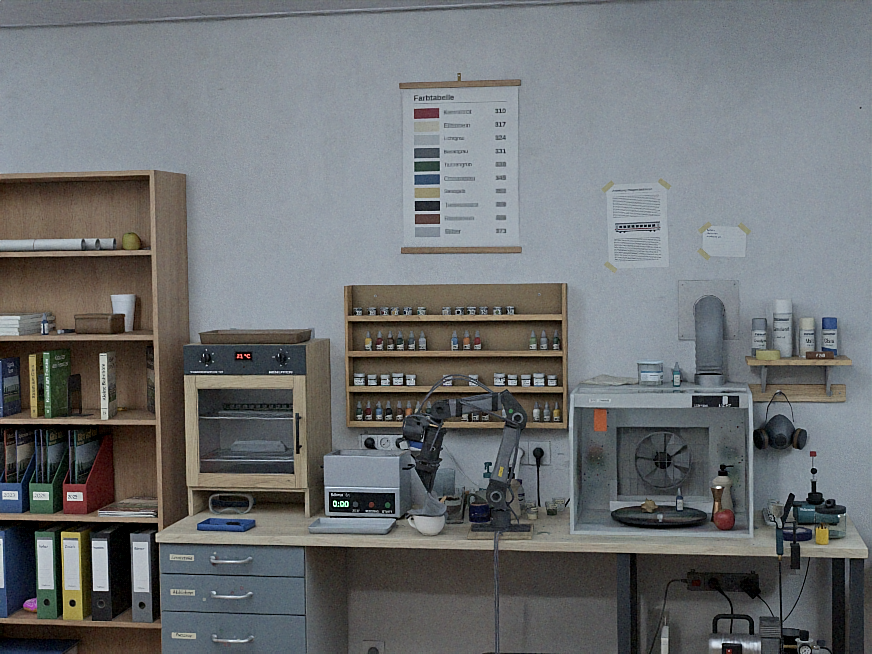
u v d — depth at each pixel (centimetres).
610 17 503.7
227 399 534.4
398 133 519.1
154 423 506.6
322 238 526.2
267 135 527.7
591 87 506.1
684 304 504.0
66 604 517.2
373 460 490.7
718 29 497.4
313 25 522.4
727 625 508.1
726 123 498.7
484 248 514.7
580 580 516.4
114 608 517.3
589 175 507.9
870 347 494.4
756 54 495.7
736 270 500.8
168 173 514.9
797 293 497.7
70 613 517.1
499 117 511.9
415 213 519.2
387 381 519.3
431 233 518.5
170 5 493.6
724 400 459.0
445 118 515.4
